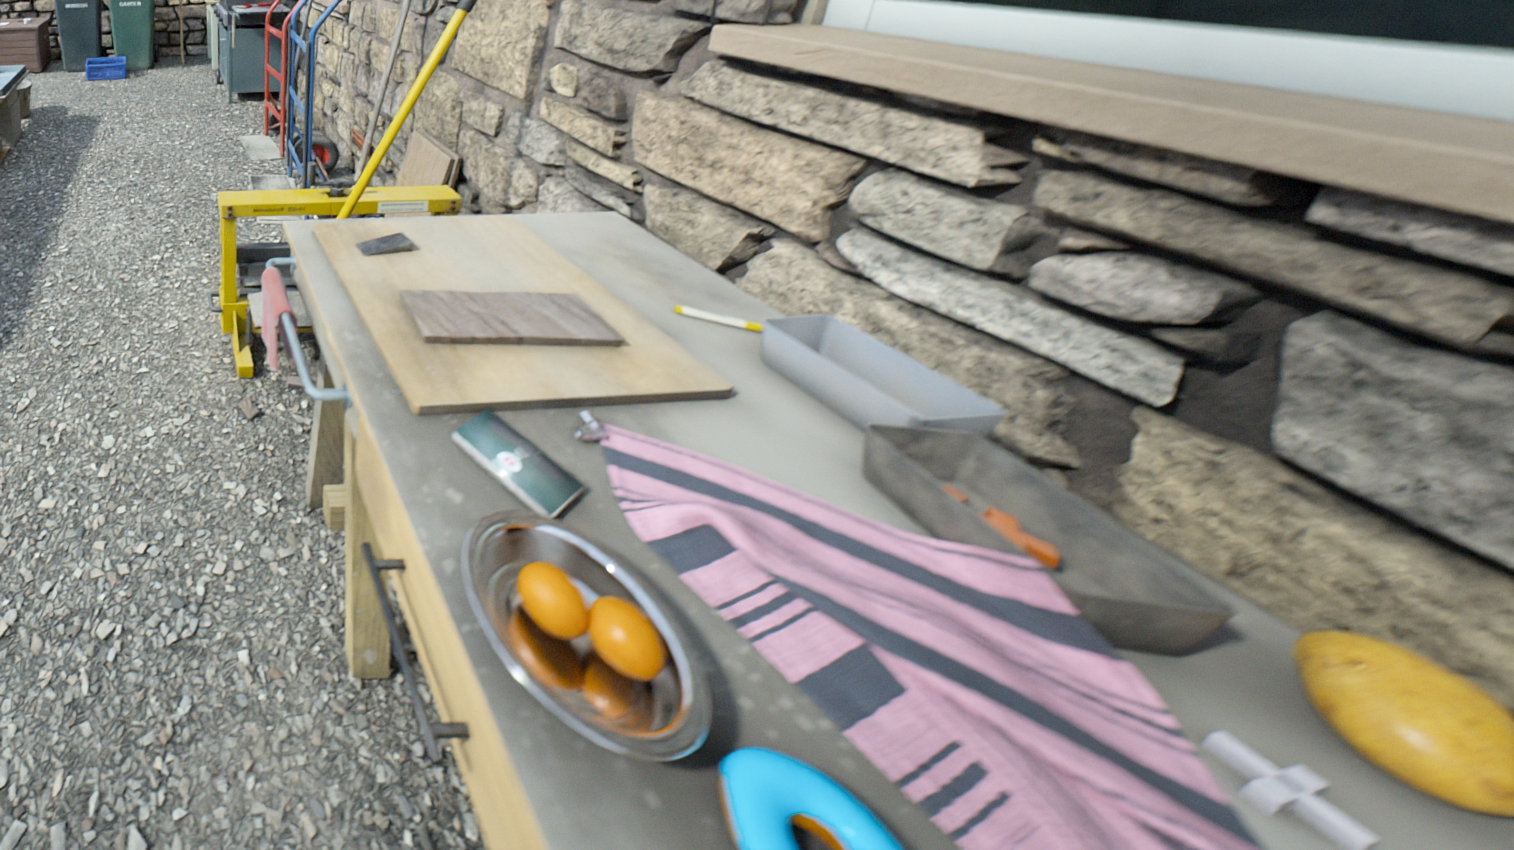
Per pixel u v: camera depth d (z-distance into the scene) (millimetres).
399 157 2416
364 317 846
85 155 3393
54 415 1554
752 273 964
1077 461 639
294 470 1370
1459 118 469
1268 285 528
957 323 731
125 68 5120
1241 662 441
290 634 1052
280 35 3093
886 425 586
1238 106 513
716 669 448
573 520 563
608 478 604
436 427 673
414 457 636
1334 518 485
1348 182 455
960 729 408
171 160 3262
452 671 500
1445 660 444
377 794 855
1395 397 456
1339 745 396
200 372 1686
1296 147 476
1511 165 400
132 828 827
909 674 439
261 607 1094
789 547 526
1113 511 615
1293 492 507
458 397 695
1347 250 482
